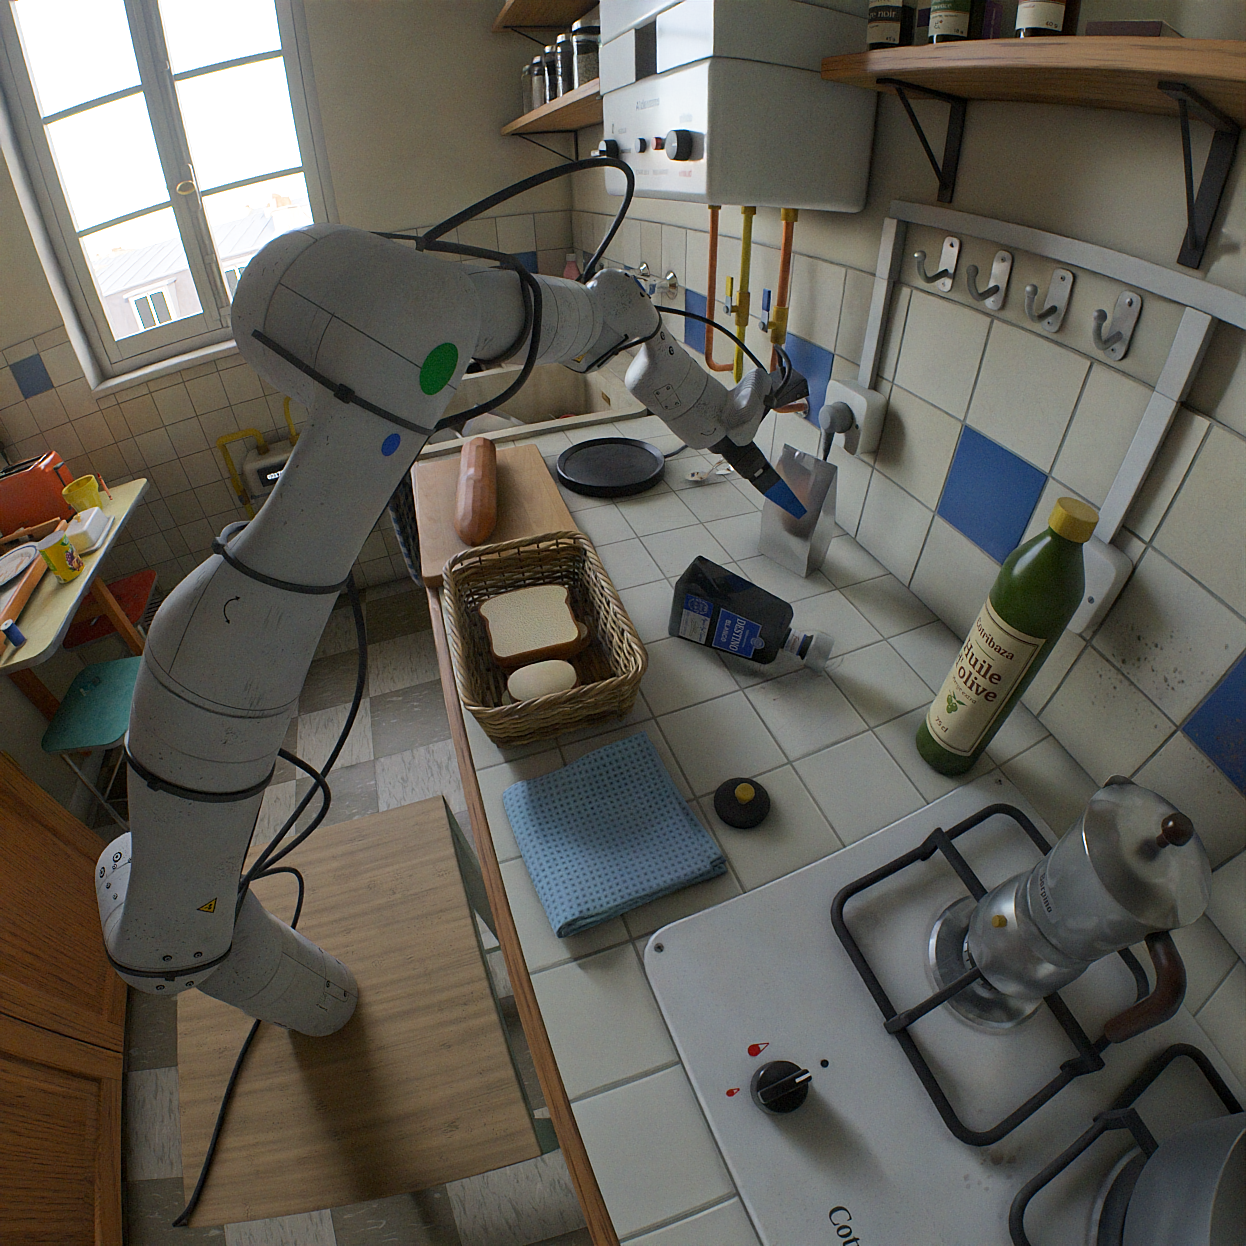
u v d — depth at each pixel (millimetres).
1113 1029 211
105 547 1121
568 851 455
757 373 546
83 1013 772
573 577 711
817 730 552
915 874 424
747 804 485
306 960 441
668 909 427
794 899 419
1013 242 407
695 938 400
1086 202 334
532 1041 351
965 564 600
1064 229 364
